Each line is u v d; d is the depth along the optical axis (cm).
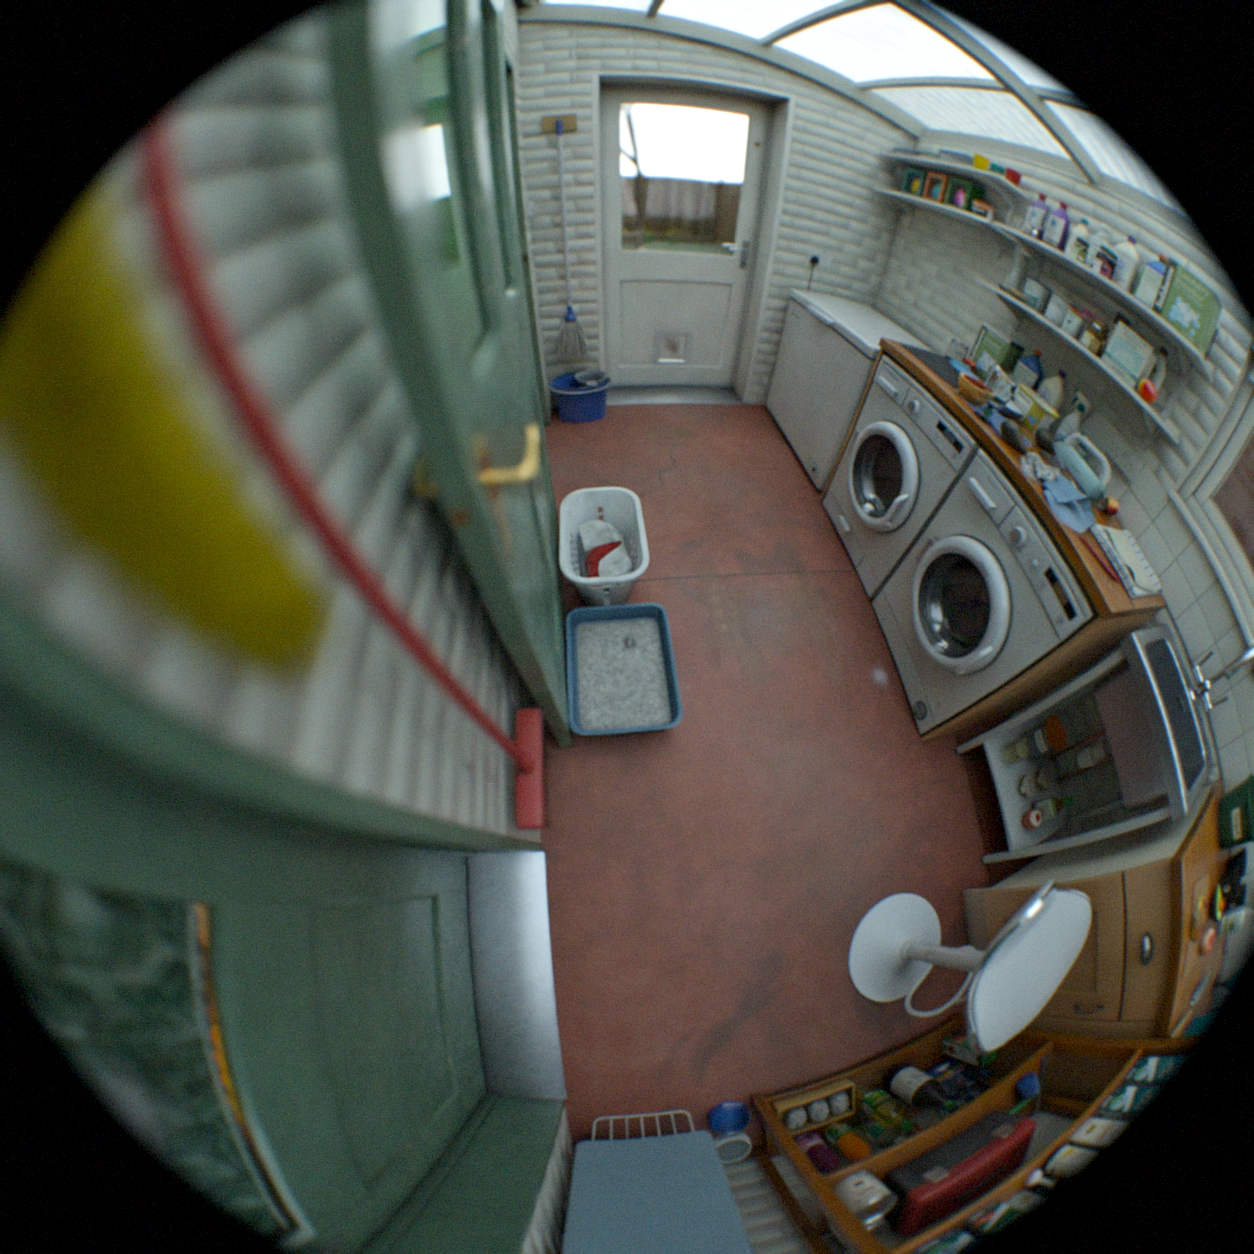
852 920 99.9
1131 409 50.4
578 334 190.0
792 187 115.9
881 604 151.4
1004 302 79.6
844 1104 58.0
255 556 12.9
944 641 117.7
